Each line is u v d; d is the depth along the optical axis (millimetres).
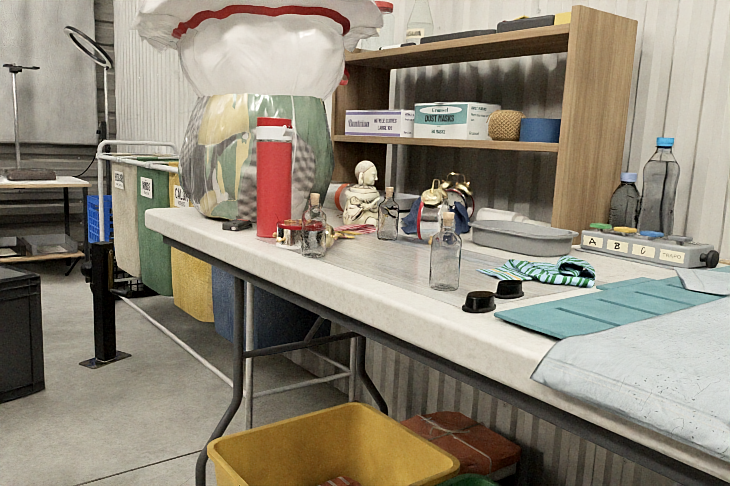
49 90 4006
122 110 4219
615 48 1201
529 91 1514
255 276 1111
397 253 1047
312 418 1522
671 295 787
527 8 1495
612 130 1240
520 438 1609
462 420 1633
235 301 1510
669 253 1020
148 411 2055
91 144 4217
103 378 2309
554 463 1517
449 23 1711
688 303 752
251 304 1810
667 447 478
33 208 4125
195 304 2274
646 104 1267
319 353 2255
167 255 2540
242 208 1306
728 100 1153
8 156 4006
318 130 1342
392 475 1493
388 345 811
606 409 494
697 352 552
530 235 1062
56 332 2799
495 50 1389
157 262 2587
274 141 1119
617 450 553
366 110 1670
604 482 1406
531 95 1495
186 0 1192
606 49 1184
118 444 1832
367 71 1807
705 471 458
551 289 831
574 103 1151
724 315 683
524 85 1525
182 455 1783
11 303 2048
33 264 4139
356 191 1334
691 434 442
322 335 2061
